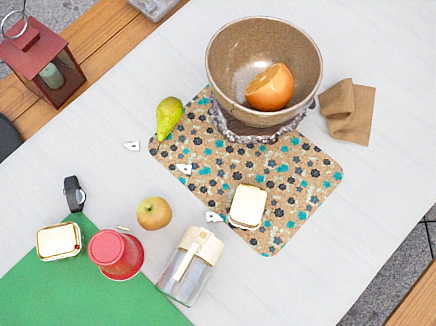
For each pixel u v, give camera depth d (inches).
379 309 63.35
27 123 52.50
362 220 36.53
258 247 35.88
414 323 45.09
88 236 36.25
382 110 39.94
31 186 37.60
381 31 42.65
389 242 35.91
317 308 34.17
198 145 38.77
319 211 36.98
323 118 39.73
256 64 37.66
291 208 36.91
